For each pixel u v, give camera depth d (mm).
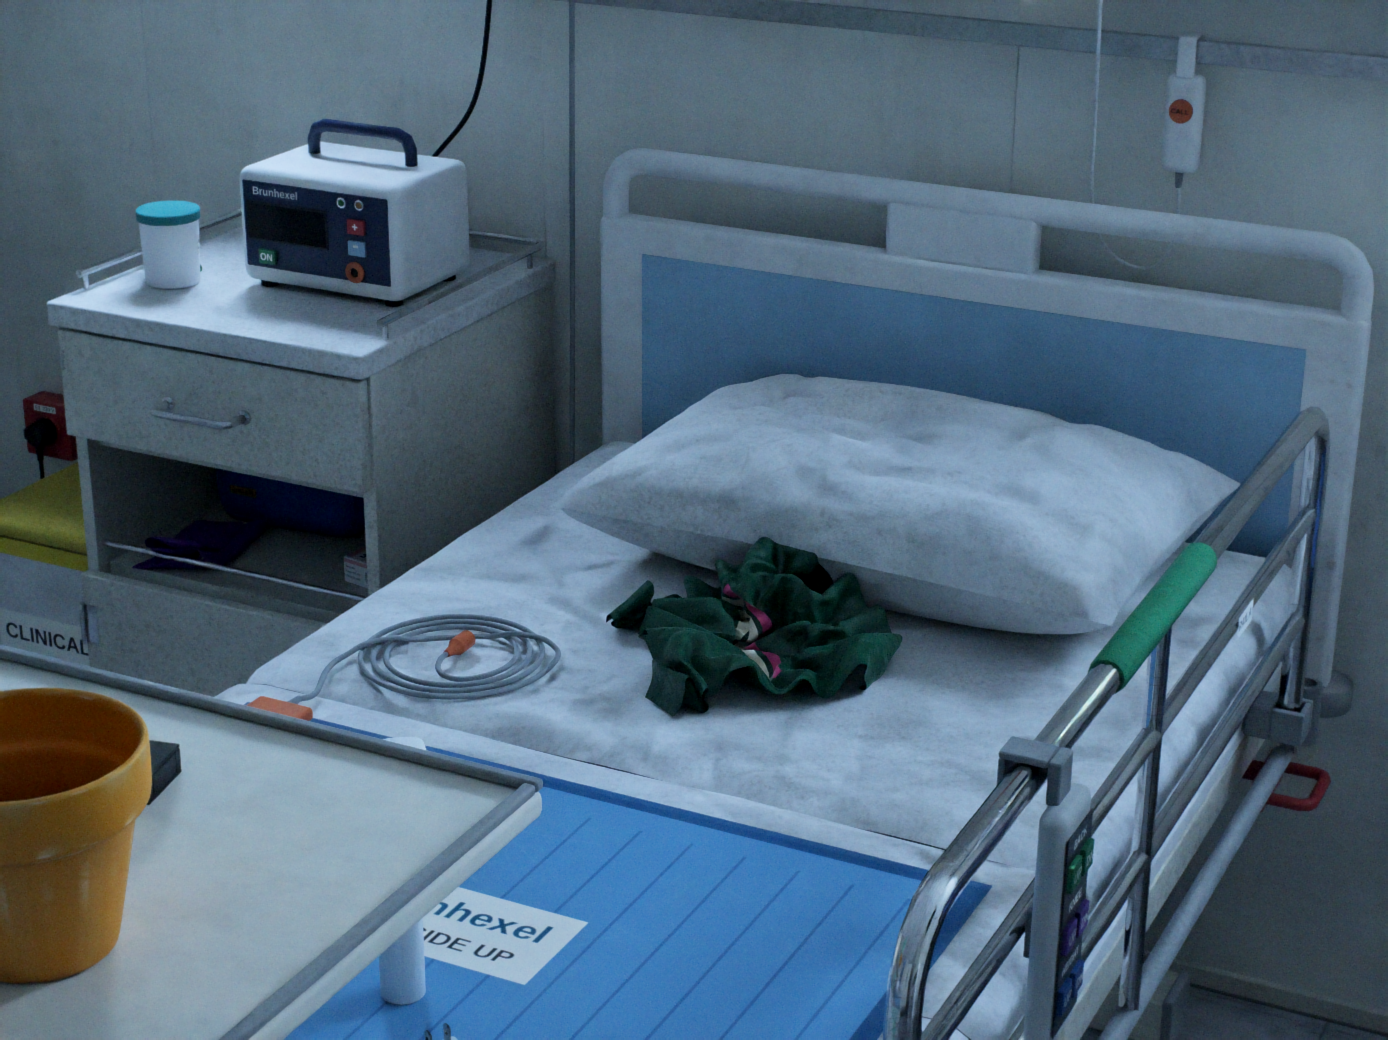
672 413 3002
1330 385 2619
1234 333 2648
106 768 1415
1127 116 2730
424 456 2924
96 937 1375
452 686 2332
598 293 3120
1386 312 2674
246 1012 1344
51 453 3581
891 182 2779
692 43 2941
